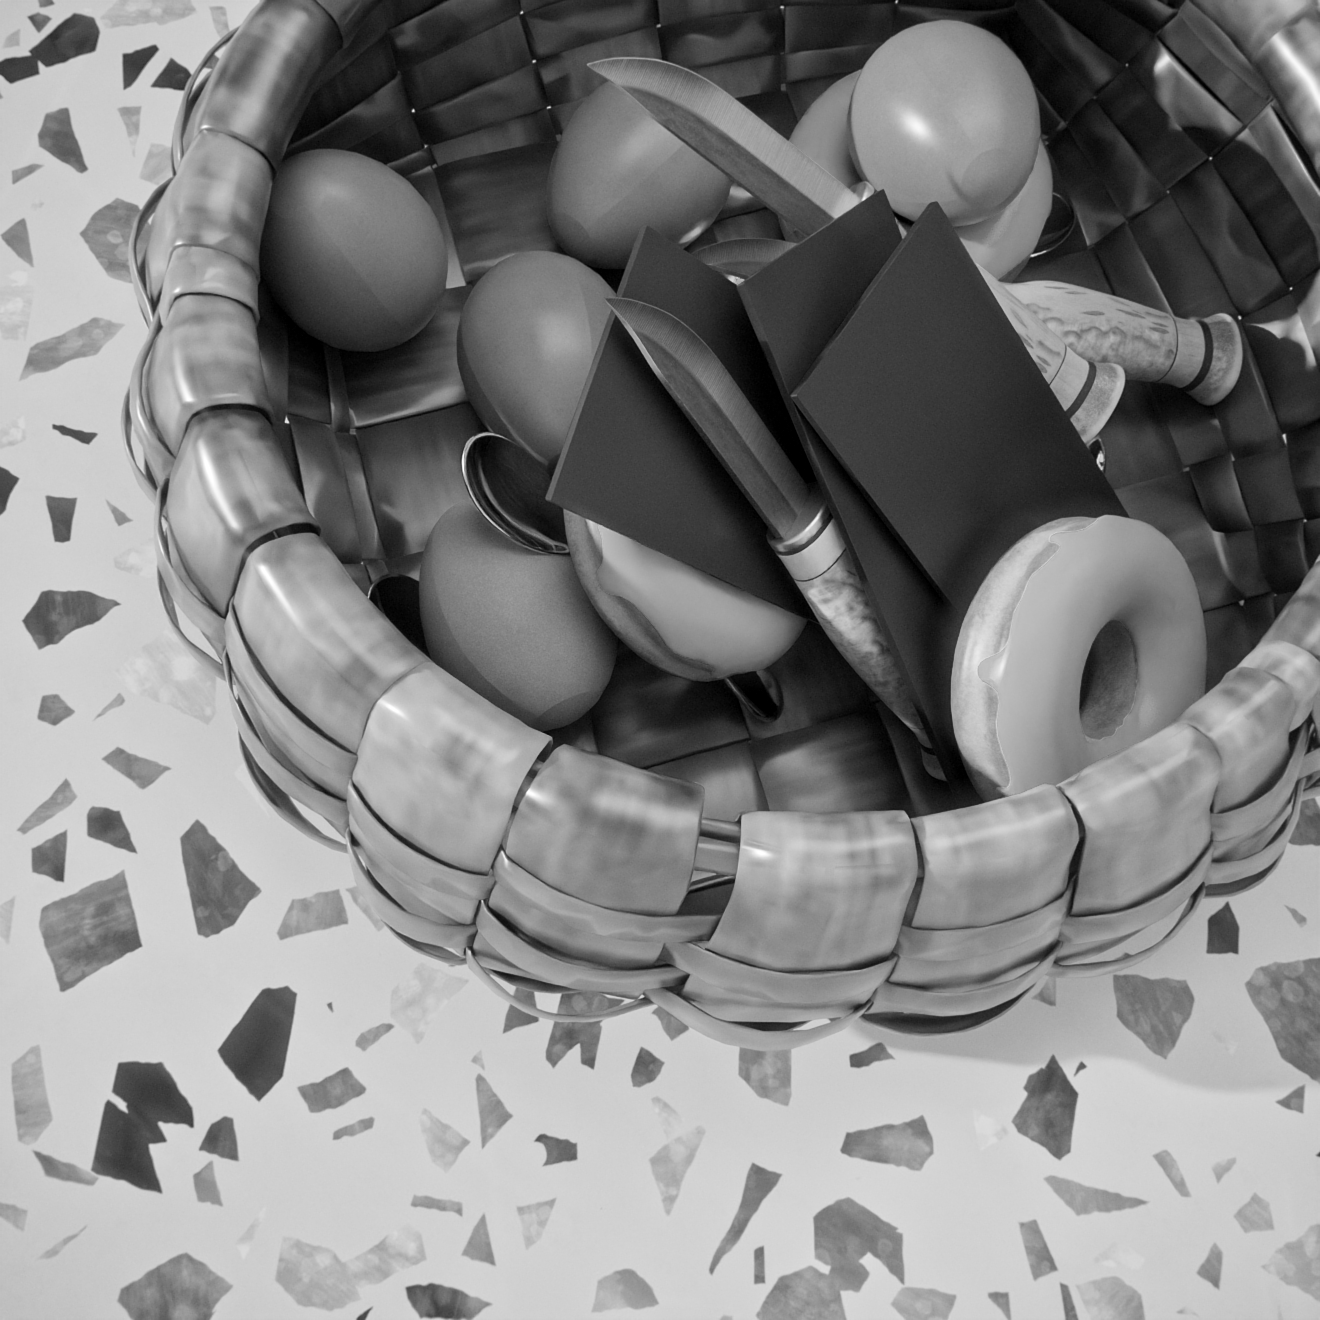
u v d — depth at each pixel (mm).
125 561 448
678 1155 404
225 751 432
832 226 366
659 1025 414
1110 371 424
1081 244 495
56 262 478
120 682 437
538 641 384
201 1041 407
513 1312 390
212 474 326
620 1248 396
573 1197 399
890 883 309
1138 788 313
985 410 386
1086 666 426
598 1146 404
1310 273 449
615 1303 392
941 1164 407
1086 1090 415
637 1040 413
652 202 437
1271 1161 411
